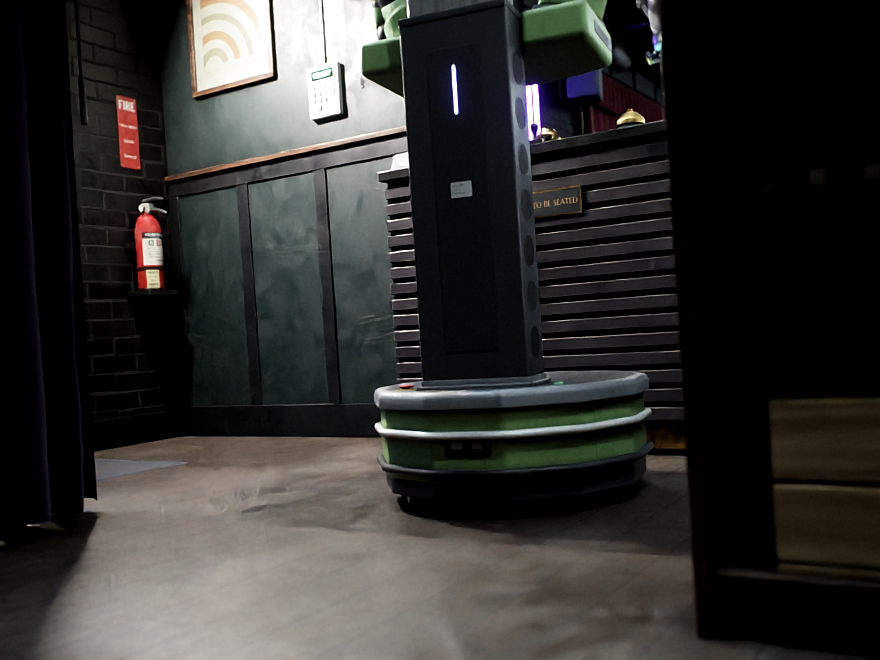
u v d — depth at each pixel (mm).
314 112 3504
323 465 2766
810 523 1026
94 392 3615
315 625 1220
